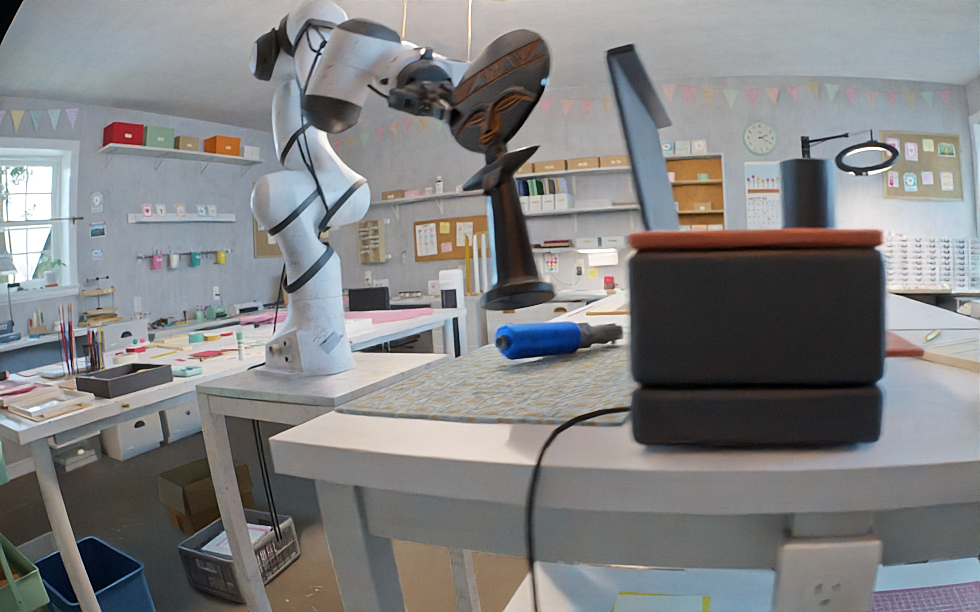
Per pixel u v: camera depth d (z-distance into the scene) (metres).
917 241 3.975
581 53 3.734
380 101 4.432
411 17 2.818
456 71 0.781
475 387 0.614
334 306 1.034
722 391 0.388
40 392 0.960
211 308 3.841
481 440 0.445
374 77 0.786
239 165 4.433
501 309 0.589
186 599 1.479
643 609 0.858
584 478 0.385
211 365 1.484
